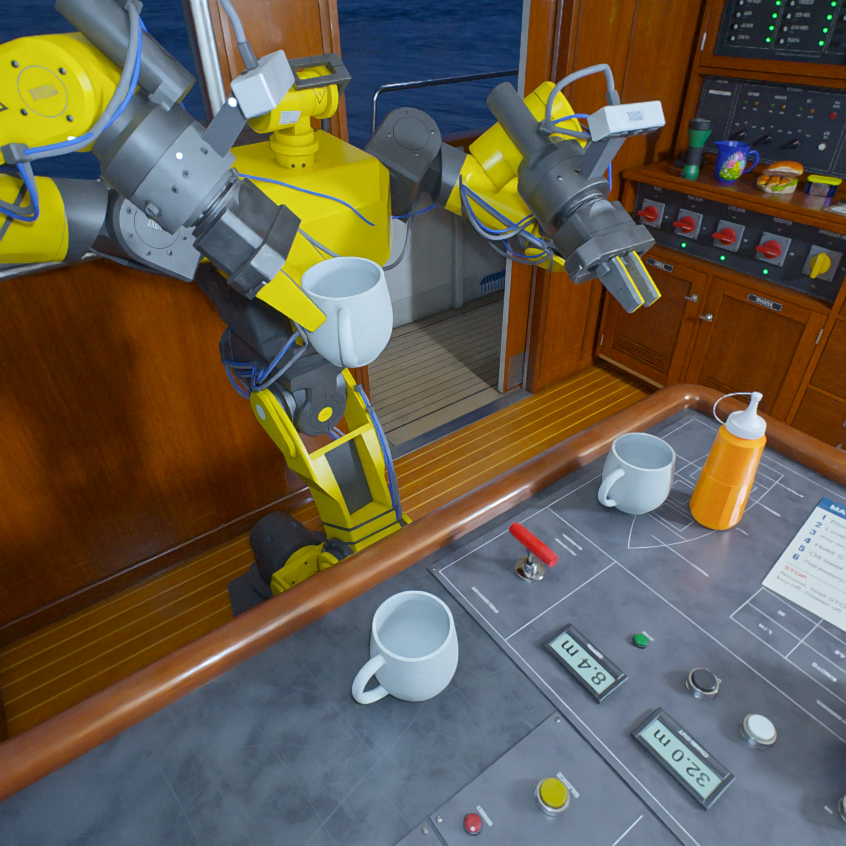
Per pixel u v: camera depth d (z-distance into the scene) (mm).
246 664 654
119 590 1855
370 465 1127
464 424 2507
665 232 2312
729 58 2124
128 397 1594
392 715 606
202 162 483
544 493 859
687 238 2247
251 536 1604
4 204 524
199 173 482
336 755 576
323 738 589
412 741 585
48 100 426
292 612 678
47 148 438
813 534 782
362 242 863
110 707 592
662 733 580
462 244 3188
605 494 769
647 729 583
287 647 670
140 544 1835
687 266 2234
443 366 2889
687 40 2197
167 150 470
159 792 553
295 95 731
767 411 2189
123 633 1739
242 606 1603
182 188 481
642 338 2528
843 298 1846
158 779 562
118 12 442
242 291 525
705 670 619
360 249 868
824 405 2008
